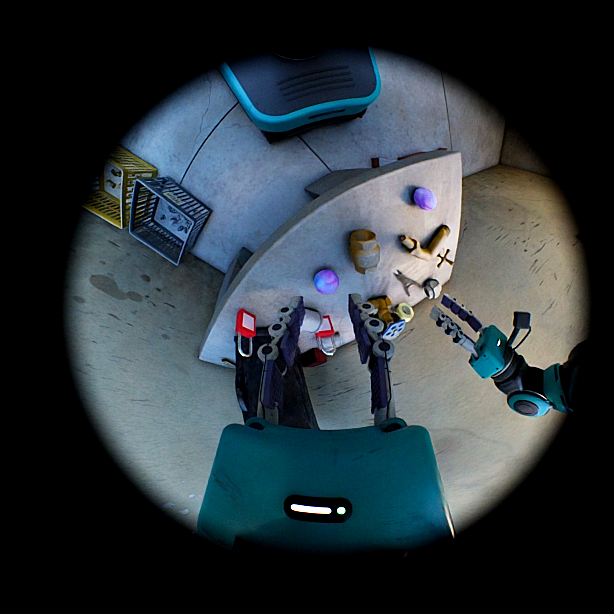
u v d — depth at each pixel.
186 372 0.281
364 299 0.300
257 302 0.224
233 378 0.484
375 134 0.231
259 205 0.505
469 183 0.279
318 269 0.204
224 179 0.295
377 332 0.094
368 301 0.300
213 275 0.650
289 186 0.469
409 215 0.147
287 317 0.113
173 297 0.345
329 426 0.390
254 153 0.249
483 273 0.246
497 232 0.186
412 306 0.421
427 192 0.090
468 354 0.229
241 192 0.400
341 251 0.187
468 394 0.172
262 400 0.051
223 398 0.368
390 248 0.198
